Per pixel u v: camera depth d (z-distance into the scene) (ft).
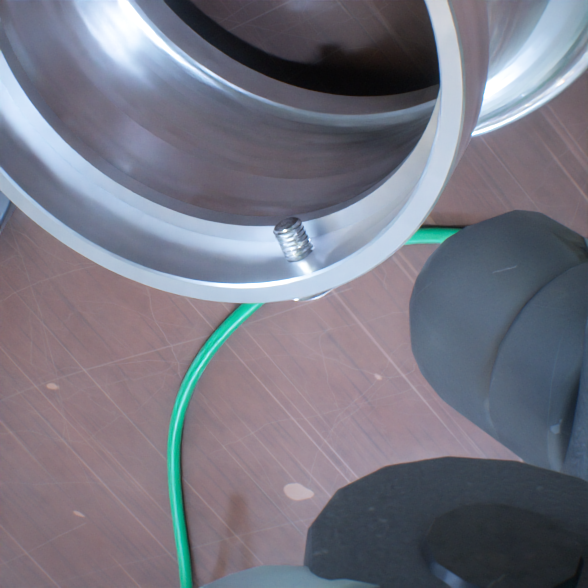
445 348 0.438
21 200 0.891
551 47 0.962
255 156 0.965
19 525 1.470
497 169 1.062
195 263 0.886
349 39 1.053
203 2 1.082
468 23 0.741
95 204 0.909
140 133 0.955
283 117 1.023
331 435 1.252
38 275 1.282
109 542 1.431
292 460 1.283
